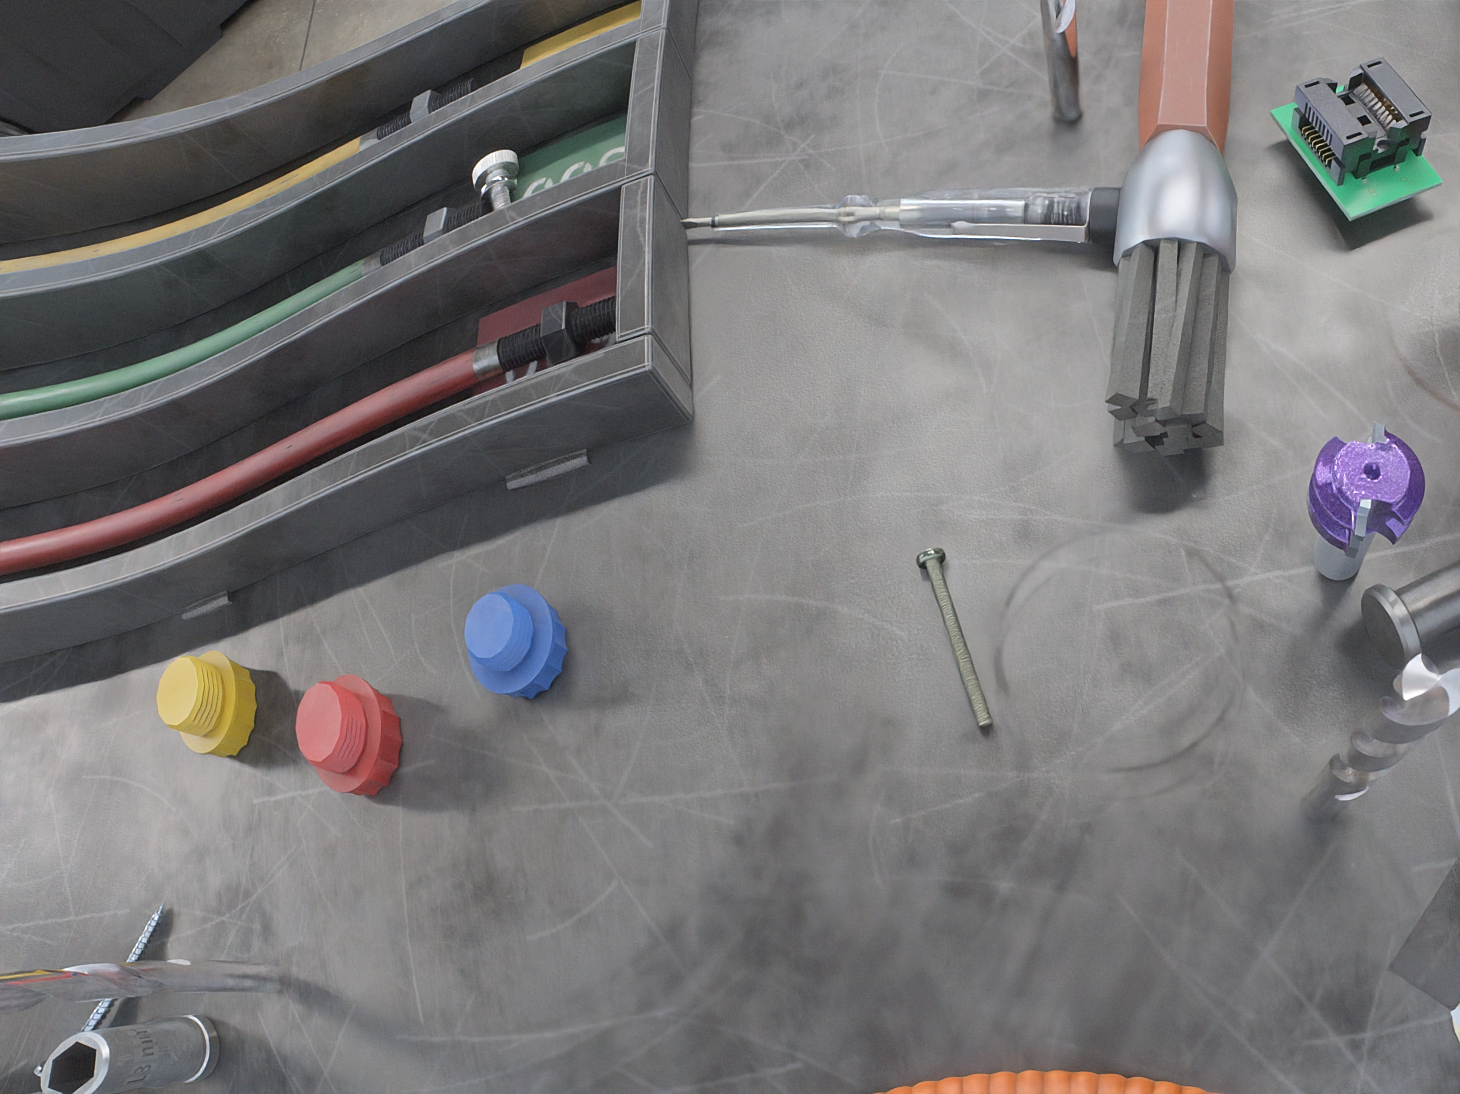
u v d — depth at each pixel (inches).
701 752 11.93
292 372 12.67
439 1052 11.04
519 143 13.98
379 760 11.45
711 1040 11.16
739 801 11.80
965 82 14.08
